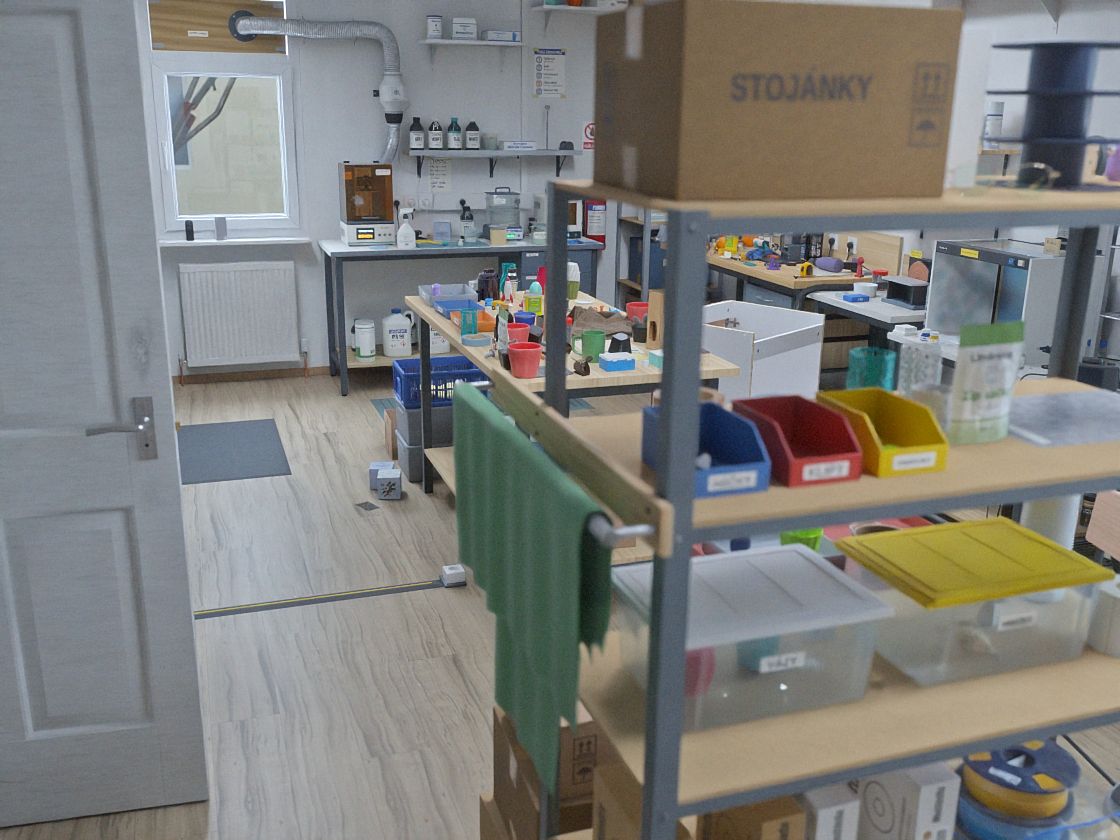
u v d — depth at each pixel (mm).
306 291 6839
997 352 1537
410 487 4995
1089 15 4230
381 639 3584
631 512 1296
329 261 6753
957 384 1534
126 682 2602
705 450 1500
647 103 1285
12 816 2624
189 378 6740
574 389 3422
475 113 6877
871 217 1219
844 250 5890
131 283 2342
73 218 2280
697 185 1227
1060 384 1907
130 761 2659
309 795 2776
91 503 2456
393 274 6992
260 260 6663
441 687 3296
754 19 1192
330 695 3243
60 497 2435
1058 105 1494
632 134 1338
